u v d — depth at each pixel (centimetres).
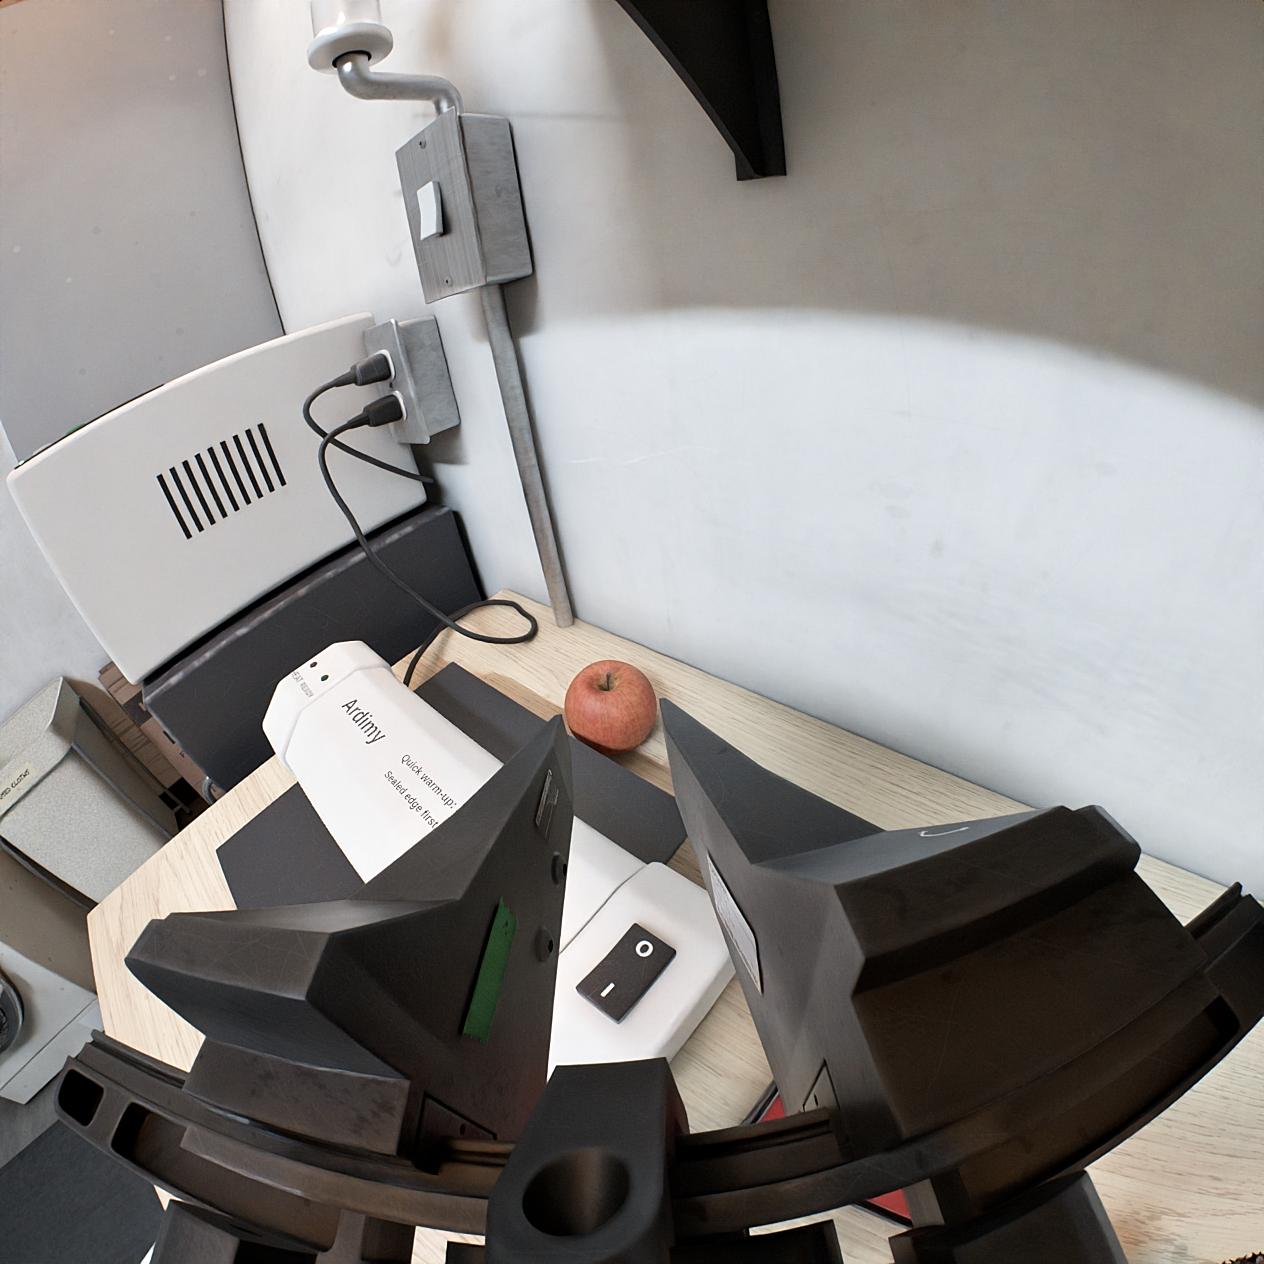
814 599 29.0
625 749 32.2
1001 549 19.7
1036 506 17.5
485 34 16.2
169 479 27.5
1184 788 16.8
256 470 33.3
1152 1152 7.1
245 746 37.5
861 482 22.9
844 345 19.4
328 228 36.6
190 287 42.4
